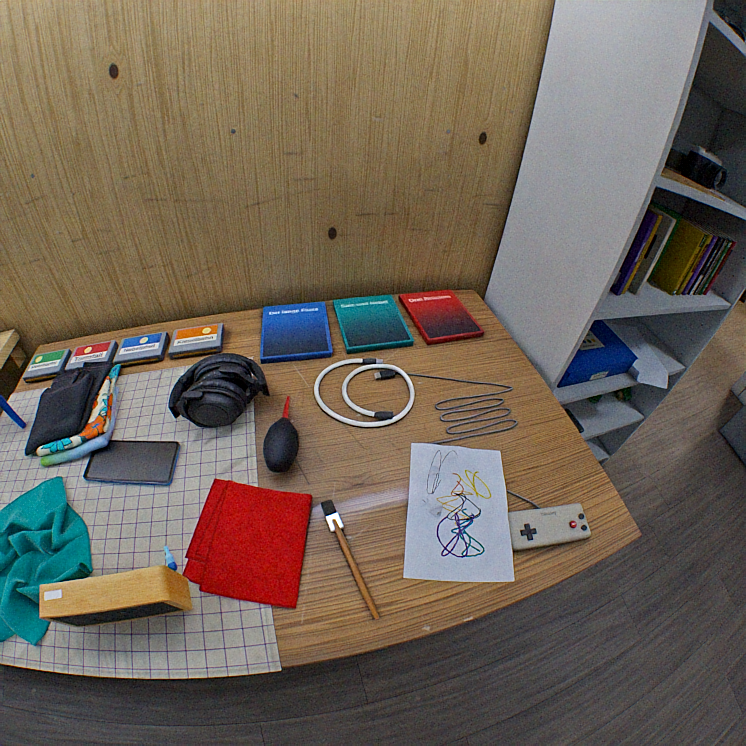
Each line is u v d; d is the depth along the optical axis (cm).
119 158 45.9
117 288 62.9
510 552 41.3
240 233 63.9
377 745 64.9
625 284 61.4
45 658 23.9
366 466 50.4
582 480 49.9
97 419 48.0
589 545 42.1
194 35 36.2
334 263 74.7
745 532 106.3
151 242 59.0
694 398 170.1
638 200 41.3
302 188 61.0
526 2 40.9
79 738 48.7
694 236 58.2
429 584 38.7
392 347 68.8
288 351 64.5
